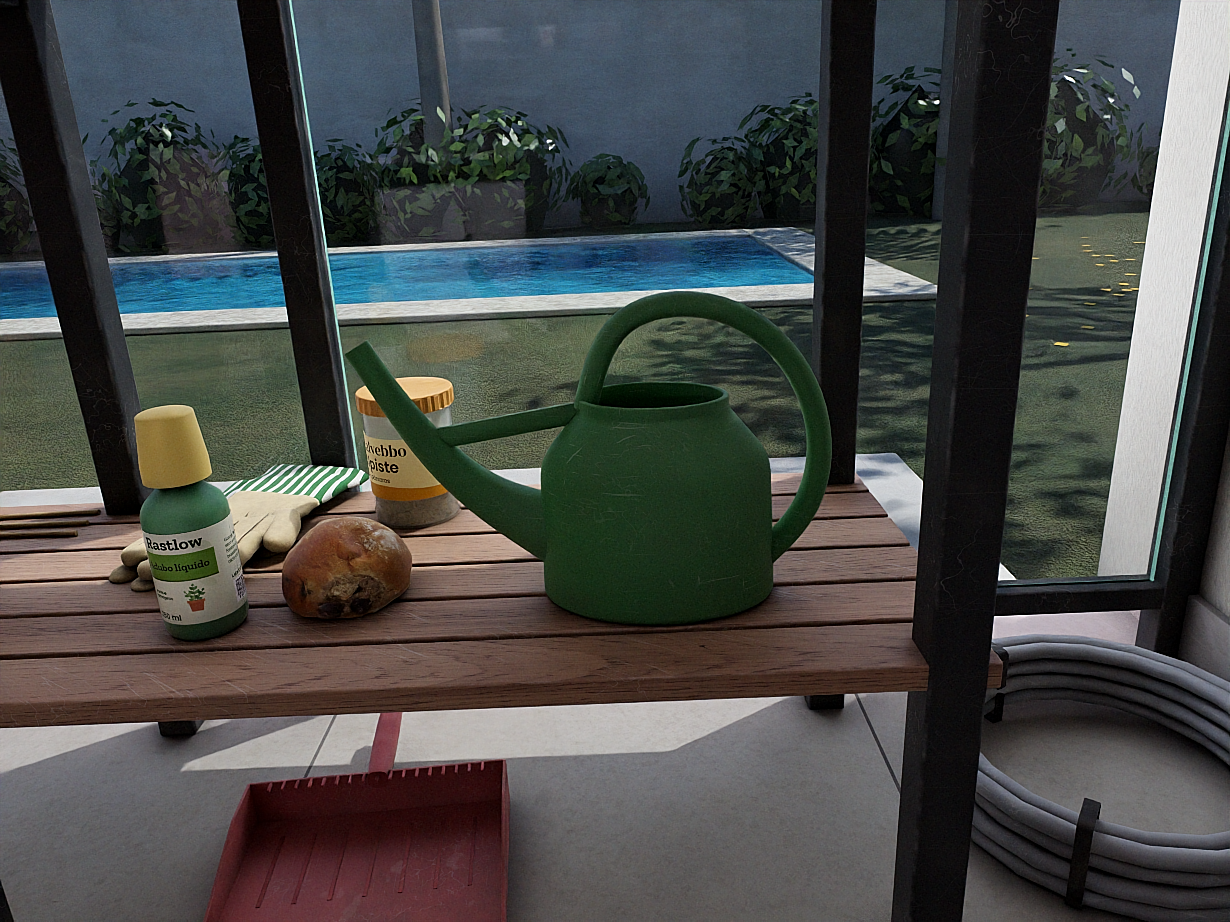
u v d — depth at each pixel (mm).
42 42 781
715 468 621
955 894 647
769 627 650
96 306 847
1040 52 466
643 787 887
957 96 499
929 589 580
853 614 656
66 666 635
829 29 775
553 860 800
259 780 922
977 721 599
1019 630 1136
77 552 827
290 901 763
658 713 1002
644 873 781
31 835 860
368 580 678
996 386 524
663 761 923
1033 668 953
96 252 850
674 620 646
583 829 835
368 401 807
